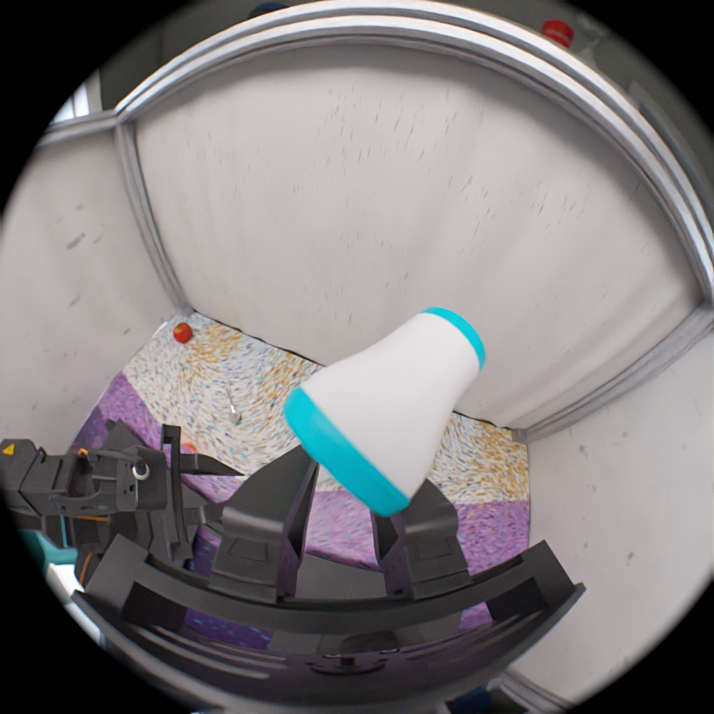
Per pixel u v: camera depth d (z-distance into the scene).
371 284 0.325
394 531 0.069
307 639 0.127
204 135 0.138
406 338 0.060
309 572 0.223
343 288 0.348
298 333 0.487
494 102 0.090
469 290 0.285
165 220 0.277
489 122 0.111
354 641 0.130
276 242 0.302
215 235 0.299
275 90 0.104
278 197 0.237
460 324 0.060
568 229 0.160
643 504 0.118
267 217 0.264
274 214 0.260
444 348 0.056
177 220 0.278
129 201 0.186
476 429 0.538
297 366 0.534
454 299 0.302
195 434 0.339
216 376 0.444
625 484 0.177
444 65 0.069
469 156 0.150
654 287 0.132
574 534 0.226
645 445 0.167
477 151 0.142
